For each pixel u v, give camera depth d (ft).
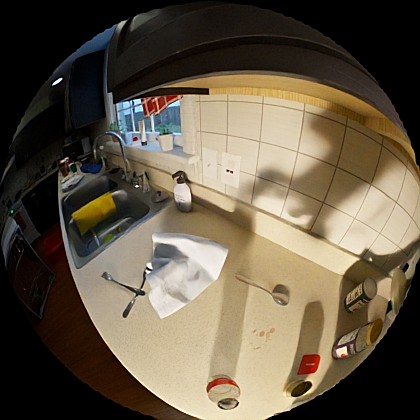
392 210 0.669
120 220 3.007
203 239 1.518
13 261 1.372
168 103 1.146
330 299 1.108
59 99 3.538
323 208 1.217
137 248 1.702
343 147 0.843
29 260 2.423
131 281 1.367
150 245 1.745
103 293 1.213
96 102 2.675
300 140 1.072
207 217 2.122
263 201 1.646
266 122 1.172
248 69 0.274
